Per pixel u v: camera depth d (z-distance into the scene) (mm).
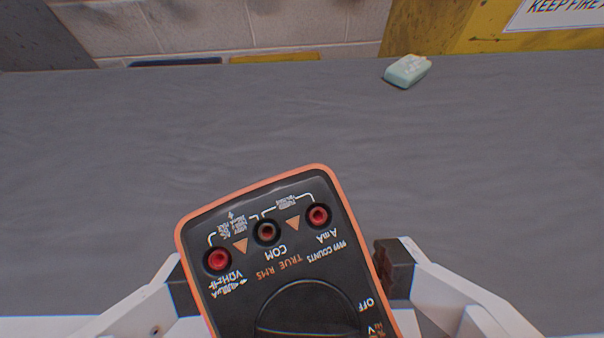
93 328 58
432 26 594
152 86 447
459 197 271
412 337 190
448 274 71
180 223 74
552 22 486
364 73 449
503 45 524
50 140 359
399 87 410
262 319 70
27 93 447
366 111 376
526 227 245
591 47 541
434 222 252
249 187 76
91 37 868
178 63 935
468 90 402
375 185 285
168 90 436
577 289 208
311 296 73
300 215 74
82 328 58
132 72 484
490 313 57
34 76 488
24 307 214
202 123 372
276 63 486
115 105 411
